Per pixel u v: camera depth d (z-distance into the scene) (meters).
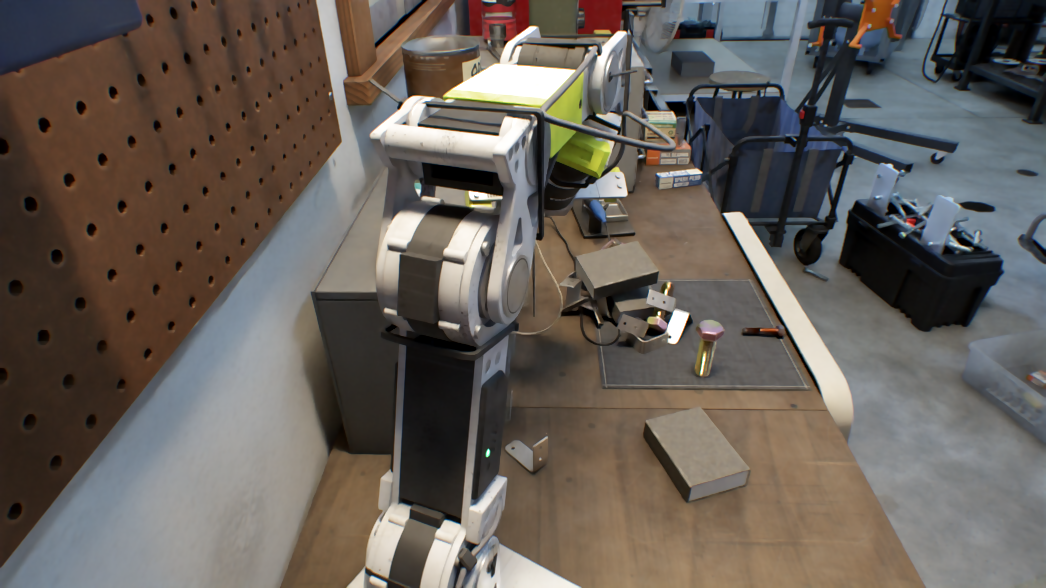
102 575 0.332
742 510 0.603
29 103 0.255
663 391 0.749
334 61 0.704
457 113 0.346
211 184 0.396
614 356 0.804
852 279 2.657
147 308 0.332
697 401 0.733
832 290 2.588
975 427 1.921
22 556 0.281
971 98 4.870
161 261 0.344
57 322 0.270
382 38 0.947
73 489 0.312
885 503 1.691
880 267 2.508
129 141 0.322
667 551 0.567
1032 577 1.502
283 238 0.566
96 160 0.293
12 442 0.247
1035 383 2.073
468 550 0.377
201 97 0.385
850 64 3.701
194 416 0.421
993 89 5.073
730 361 0.792
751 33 6.811
